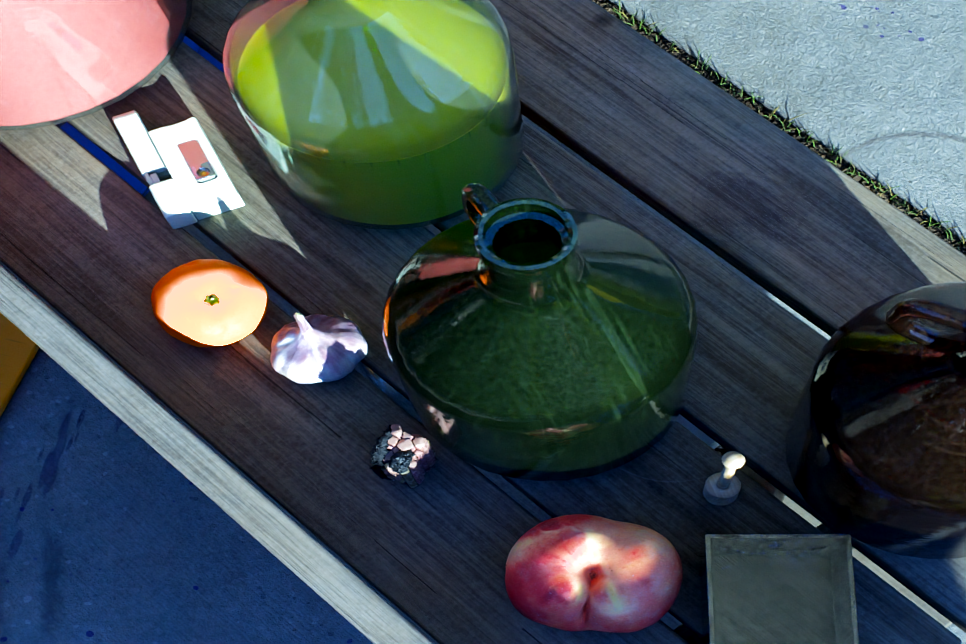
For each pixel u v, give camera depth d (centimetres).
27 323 97.9
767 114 180.2
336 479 103.1
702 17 185.3
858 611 97.9
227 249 110.8
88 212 112.0
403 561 100.6
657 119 112.8
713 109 112.9
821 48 182.8
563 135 113.1
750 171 110.7
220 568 161.4
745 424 103.2
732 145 111.7
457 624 98.8
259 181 112.4
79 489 165.6
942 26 183.2
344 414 104.9
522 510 101.6
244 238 110.6
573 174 111.3
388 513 101.9
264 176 112.6
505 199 110.8
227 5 118.6
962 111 178.5
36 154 114.2
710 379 104.6
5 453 167.7
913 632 97.2
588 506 101.5
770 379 104.3
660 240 108.9
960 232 172.5
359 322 107.6
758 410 103.5
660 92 113.7
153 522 163.7
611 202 110.2
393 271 109.0
